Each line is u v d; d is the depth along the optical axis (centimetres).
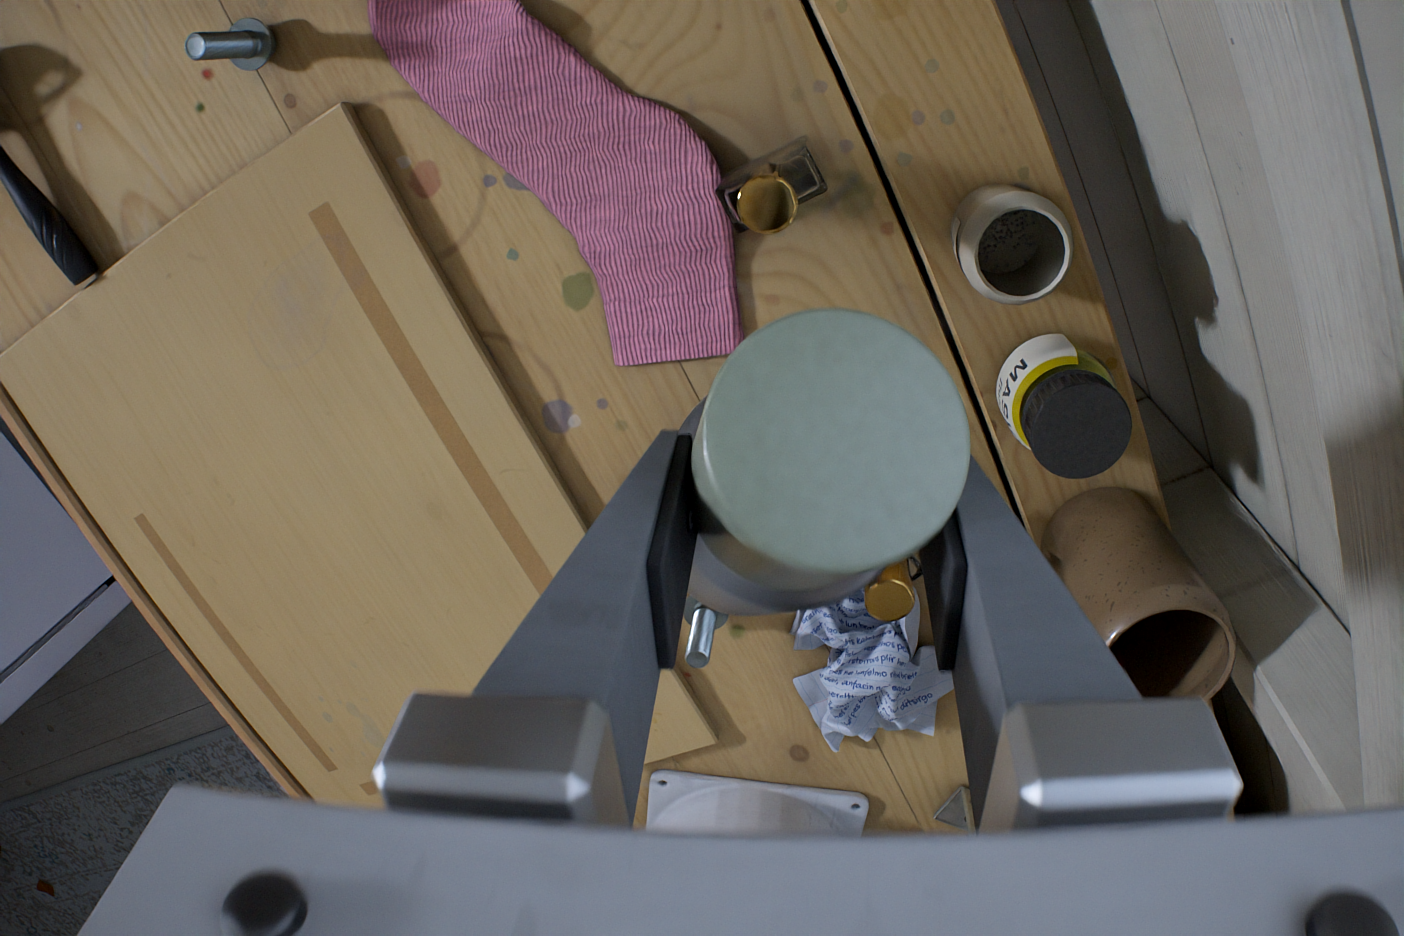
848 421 10.8
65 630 126.2
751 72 35.8
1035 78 52.5
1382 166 12.8
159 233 39.4
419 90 36.4
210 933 5.5
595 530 11.1
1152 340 51.8
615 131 36.8
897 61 35.2
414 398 42.4
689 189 37.1
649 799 53.2
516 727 7.8
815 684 48.8
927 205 37.7
